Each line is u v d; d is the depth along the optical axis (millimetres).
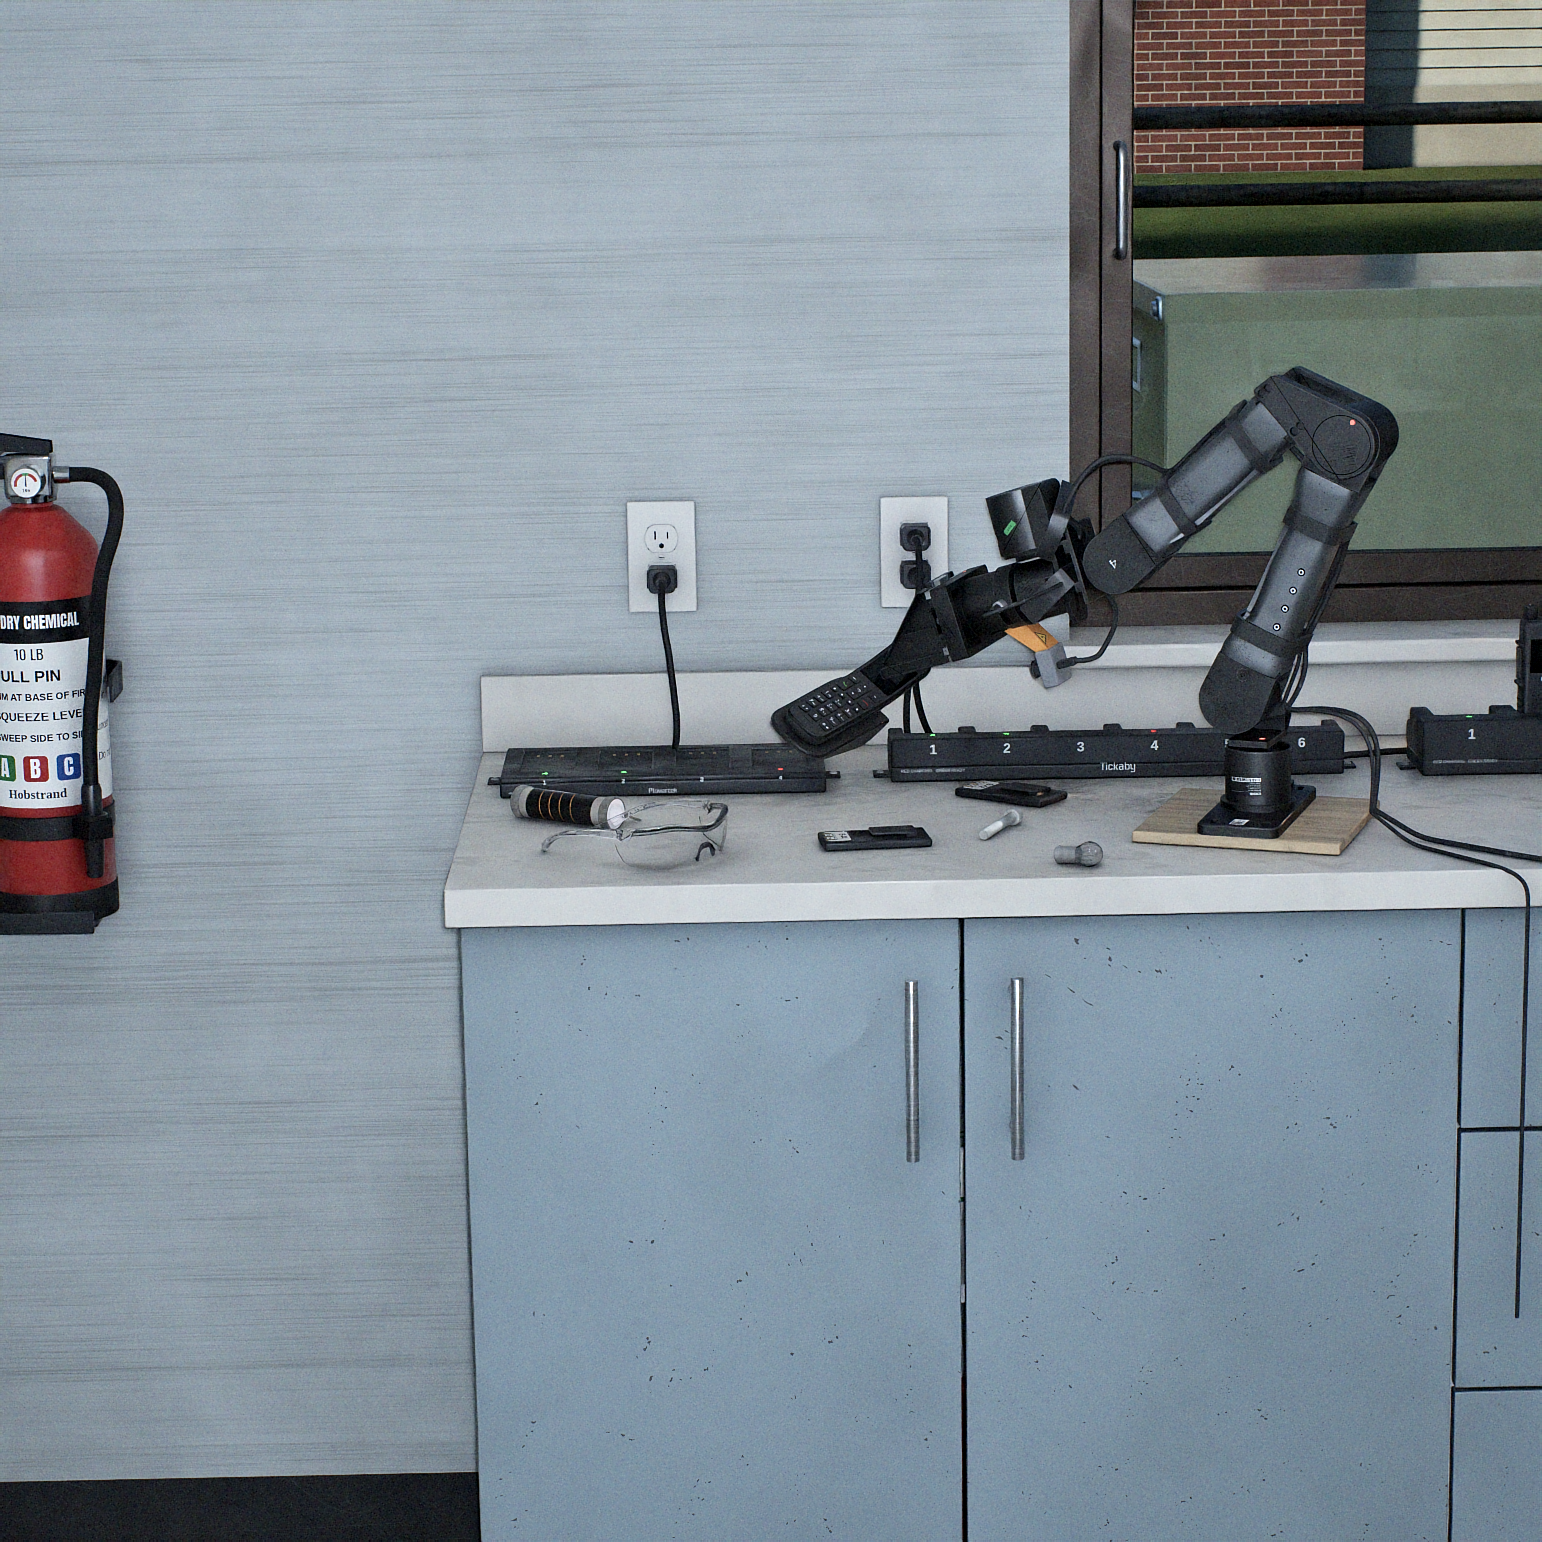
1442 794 3664
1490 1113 3435
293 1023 4003
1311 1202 3450
